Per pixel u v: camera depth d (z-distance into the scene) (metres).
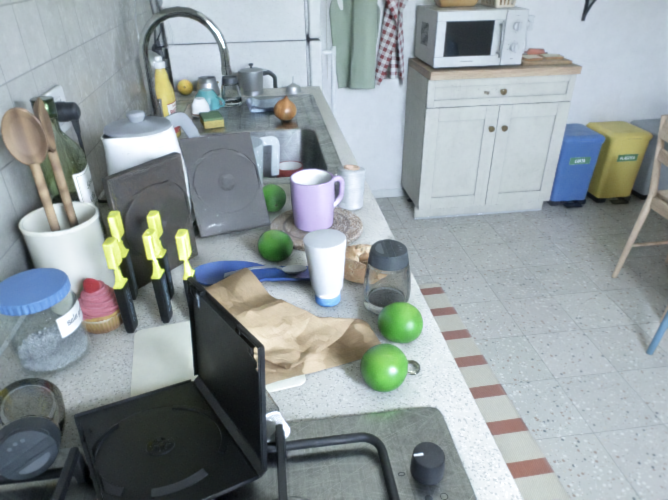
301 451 0.538
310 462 0.526
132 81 1.485
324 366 0.652
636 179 3.239
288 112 1.612
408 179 3.082
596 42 2.989
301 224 0.950
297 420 0.581
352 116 3.018
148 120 0.900
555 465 1.566
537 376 1.895
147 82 1.239
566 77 2.646
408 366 0.655
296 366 0.650
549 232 2.864
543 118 2.752
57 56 0.957
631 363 1.947
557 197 3.127
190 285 0.575
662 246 2.711
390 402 0.603
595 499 1.467
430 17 2.529
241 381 0.504
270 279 0.806
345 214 1.017
